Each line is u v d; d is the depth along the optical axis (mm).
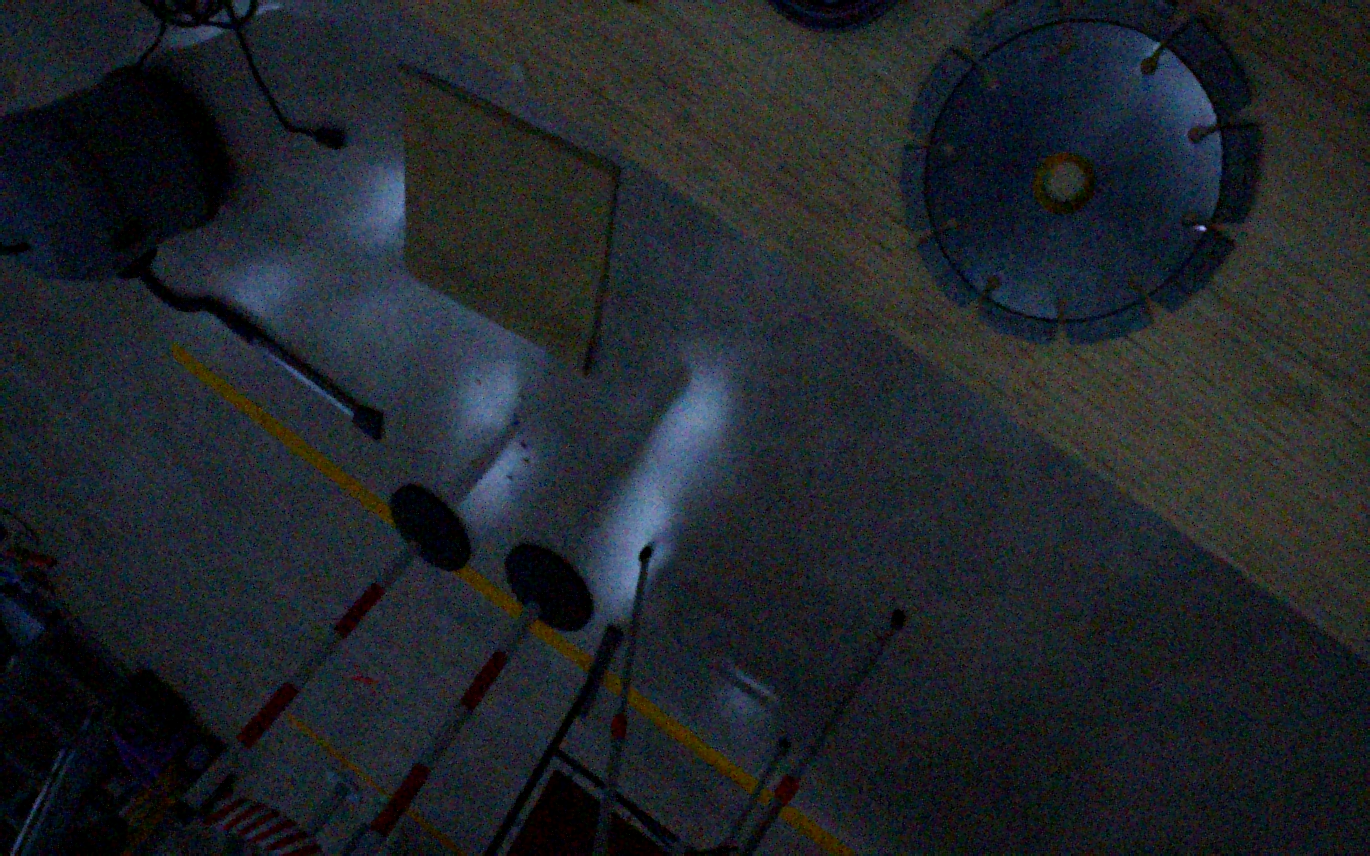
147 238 1847
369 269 1938
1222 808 1623
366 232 1874
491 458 2112
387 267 1905
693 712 2312
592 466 1946
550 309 1723
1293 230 288
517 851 2076
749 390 1609
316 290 2076
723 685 2176
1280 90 269
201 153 1877
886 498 1596
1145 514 1364
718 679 2172
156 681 4808
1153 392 342
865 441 1547
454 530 2333
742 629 2014
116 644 4830
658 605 2119
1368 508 326
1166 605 1437
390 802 1837
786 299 1462
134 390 2875
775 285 1457
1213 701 1498
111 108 1759
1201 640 1442
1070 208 317
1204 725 1536
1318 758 1459
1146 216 306
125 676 5093
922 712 1876
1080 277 329
